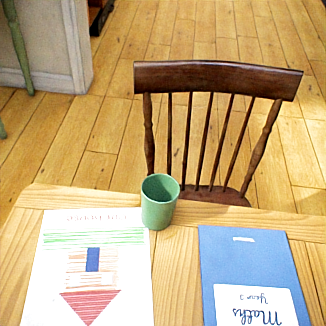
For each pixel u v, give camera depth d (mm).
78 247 647
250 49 2893
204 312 575
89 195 738
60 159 1835
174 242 671
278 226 716
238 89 931
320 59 2847
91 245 652
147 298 589
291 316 582
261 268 640
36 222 681
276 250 669
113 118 2115
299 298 605
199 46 2869
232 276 624
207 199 1140
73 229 674
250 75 902
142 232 680
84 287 595
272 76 896
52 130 1995
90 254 639
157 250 656
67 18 1906
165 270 628
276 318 578
